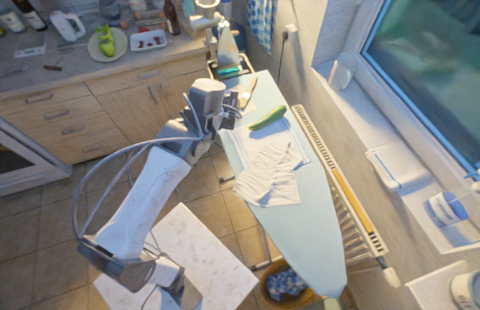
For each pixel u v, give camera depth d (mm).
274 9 1202
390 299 1072
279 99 1152
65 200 1846
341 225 1134
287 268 1587
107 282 773
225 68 1243
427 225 780
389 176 861
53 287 1557
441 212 737
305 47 1143
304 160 987
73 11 1534
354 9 965
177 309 735
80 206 1821
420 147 857
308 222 864
